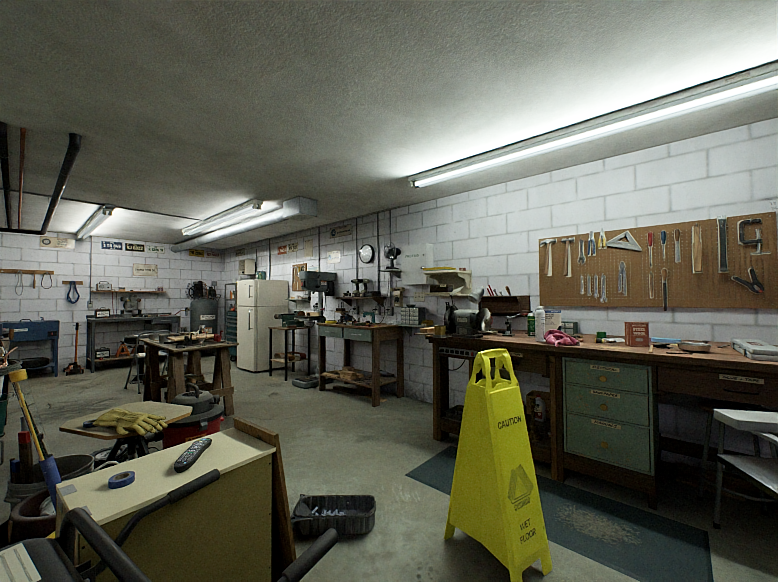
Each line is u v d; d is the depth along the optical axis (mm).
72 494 931
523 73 1663
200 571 1007
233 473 1094
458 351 2630
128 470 1060
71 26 1362
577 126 2154
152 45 1466
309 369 5133
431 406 3664
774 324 2083
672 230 2396
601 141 2398
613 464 1968
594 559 1516
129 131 2218
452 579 1416
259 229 5397
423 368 3864
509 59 1565
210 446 1228
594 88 1786
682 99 1820
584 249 2765
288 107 1949
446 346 2741
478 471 1516
